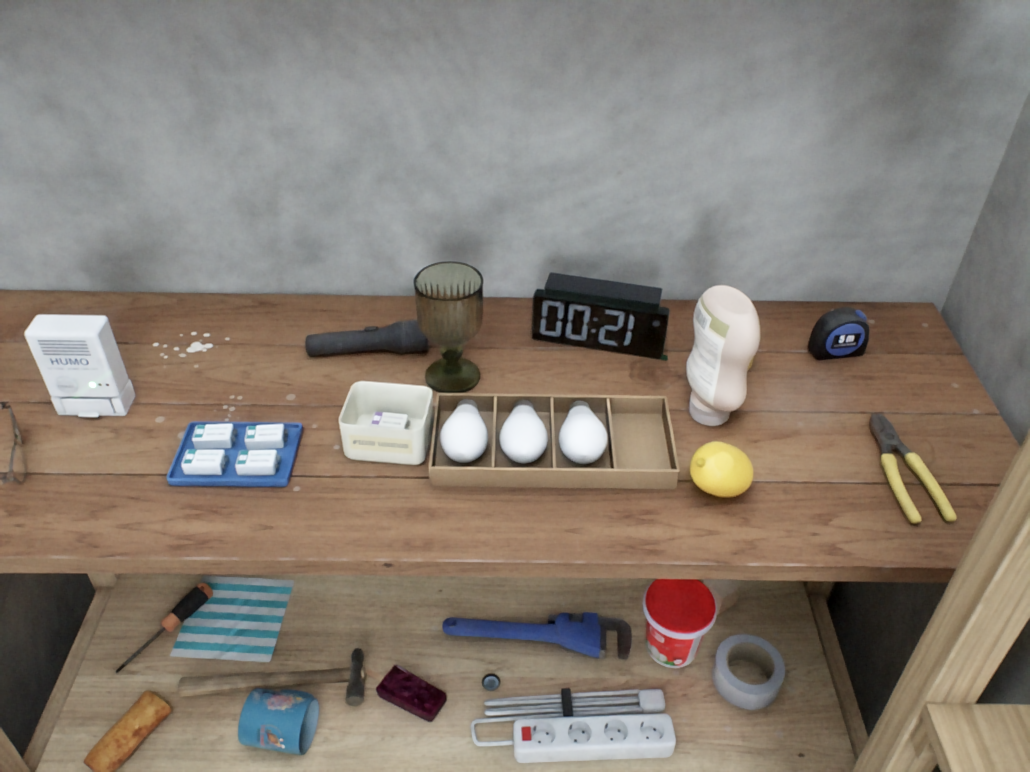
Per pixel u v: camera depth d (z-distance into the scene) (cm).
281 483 105.4
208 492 105.2
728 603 167.0
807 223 128.4
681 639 151.9
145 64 114.0
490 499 104.9
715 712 152.5
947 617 71.7
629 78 114.8
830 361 125.2
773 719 151.7
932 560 99.2
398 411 113.8
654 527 102.1
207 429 110.1
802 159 122.0
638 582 172.5
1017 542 62.2
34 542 99.4
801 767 145.5
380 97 116.6
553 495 105.6
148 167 123.1
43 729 150.9
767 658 156.1
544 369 123.1
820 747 148.1
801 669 158.9
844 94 116.2
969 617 68.3
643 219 128.0
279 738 141.0
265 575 172.6
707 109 117.5
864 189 124.9
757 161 122.2
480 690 154.9
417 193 125.5
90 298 134.1
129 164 122.9
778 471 109.0
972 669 72.2
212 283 135.3
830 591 183.5
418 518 102.6
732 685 151.0
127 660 157.6
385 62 113.6
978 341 127.2
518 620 165.6
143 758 145.2
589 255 131.9
